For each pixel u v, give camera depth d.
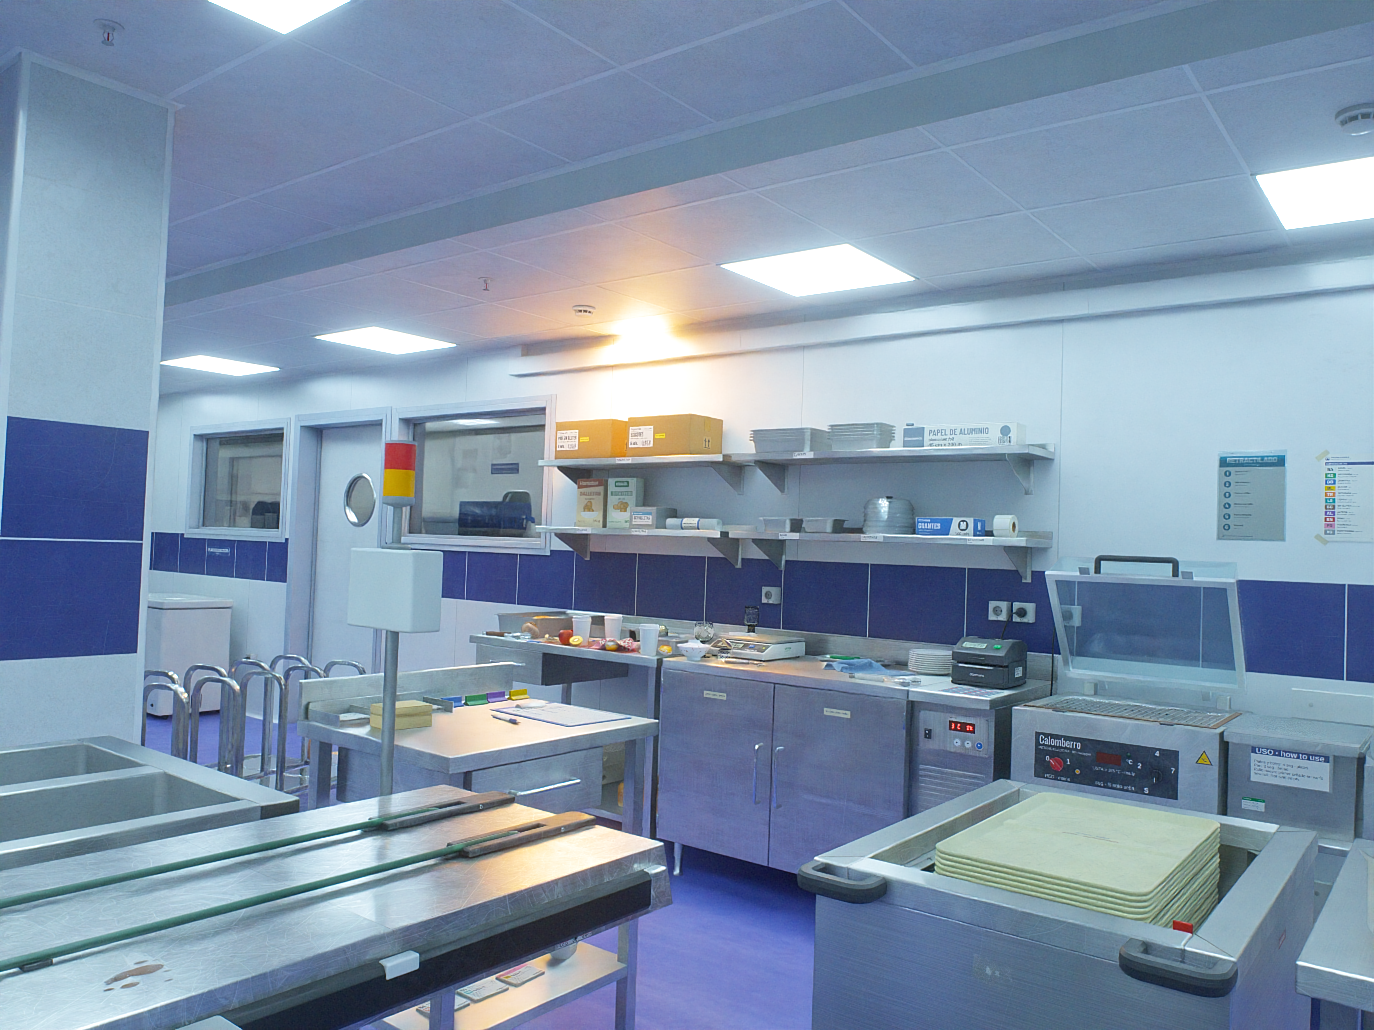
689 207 3.429
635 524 5.071
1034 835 1.769
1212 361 3.746
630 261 4.113
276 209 4.078
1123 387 3.935
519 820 1.753
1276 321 3.623
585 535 5.595
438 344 6.008
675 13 2.464
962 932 1.456
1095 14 2.391
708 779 4.159
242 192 3.884
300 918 1.267
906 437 4.256
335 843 1.581
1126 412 3.924
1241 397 3.681
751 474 4.976
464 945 1.304
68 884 1.305
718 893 4.096
